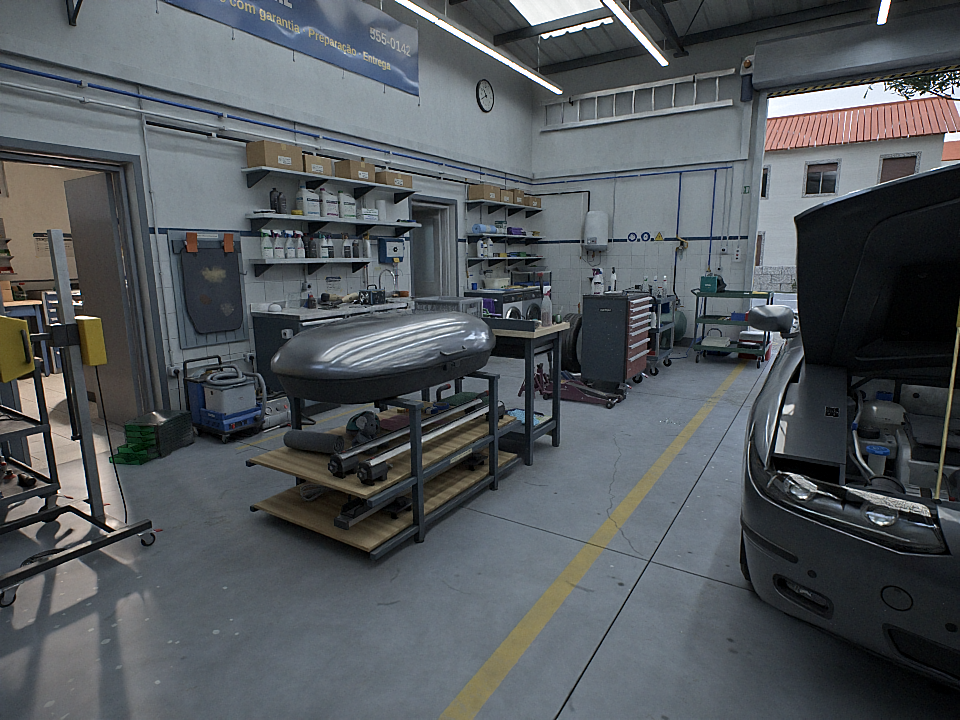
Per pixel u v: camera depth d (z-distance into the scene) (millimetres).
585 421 4502
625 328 5130
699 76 7250
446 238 7276
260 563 2458
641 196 7996
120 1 3725
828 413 1941
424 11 5254
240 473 3486
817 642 1925
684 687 1732
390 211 6166
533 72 7149
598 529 2732
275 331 4641
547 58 8128
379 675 1794
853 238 1748
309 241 4976
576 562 2441
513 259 8433
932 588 1361
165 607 2154
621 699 1687
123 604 2175
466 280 7584
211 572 2391
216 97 4290
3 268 6410
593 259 8404
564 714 1634
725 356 7276
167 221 4123
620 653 1882
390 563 2447
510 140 8226
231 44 4415
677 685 1740
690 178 7596
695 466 3528
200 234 4323
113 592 2254
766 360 6964
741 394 5312
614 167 8080
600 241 8113
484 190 7182
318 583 2303
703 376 6106
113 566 2445
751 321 2823
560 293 8951
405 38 6083
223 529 2769
